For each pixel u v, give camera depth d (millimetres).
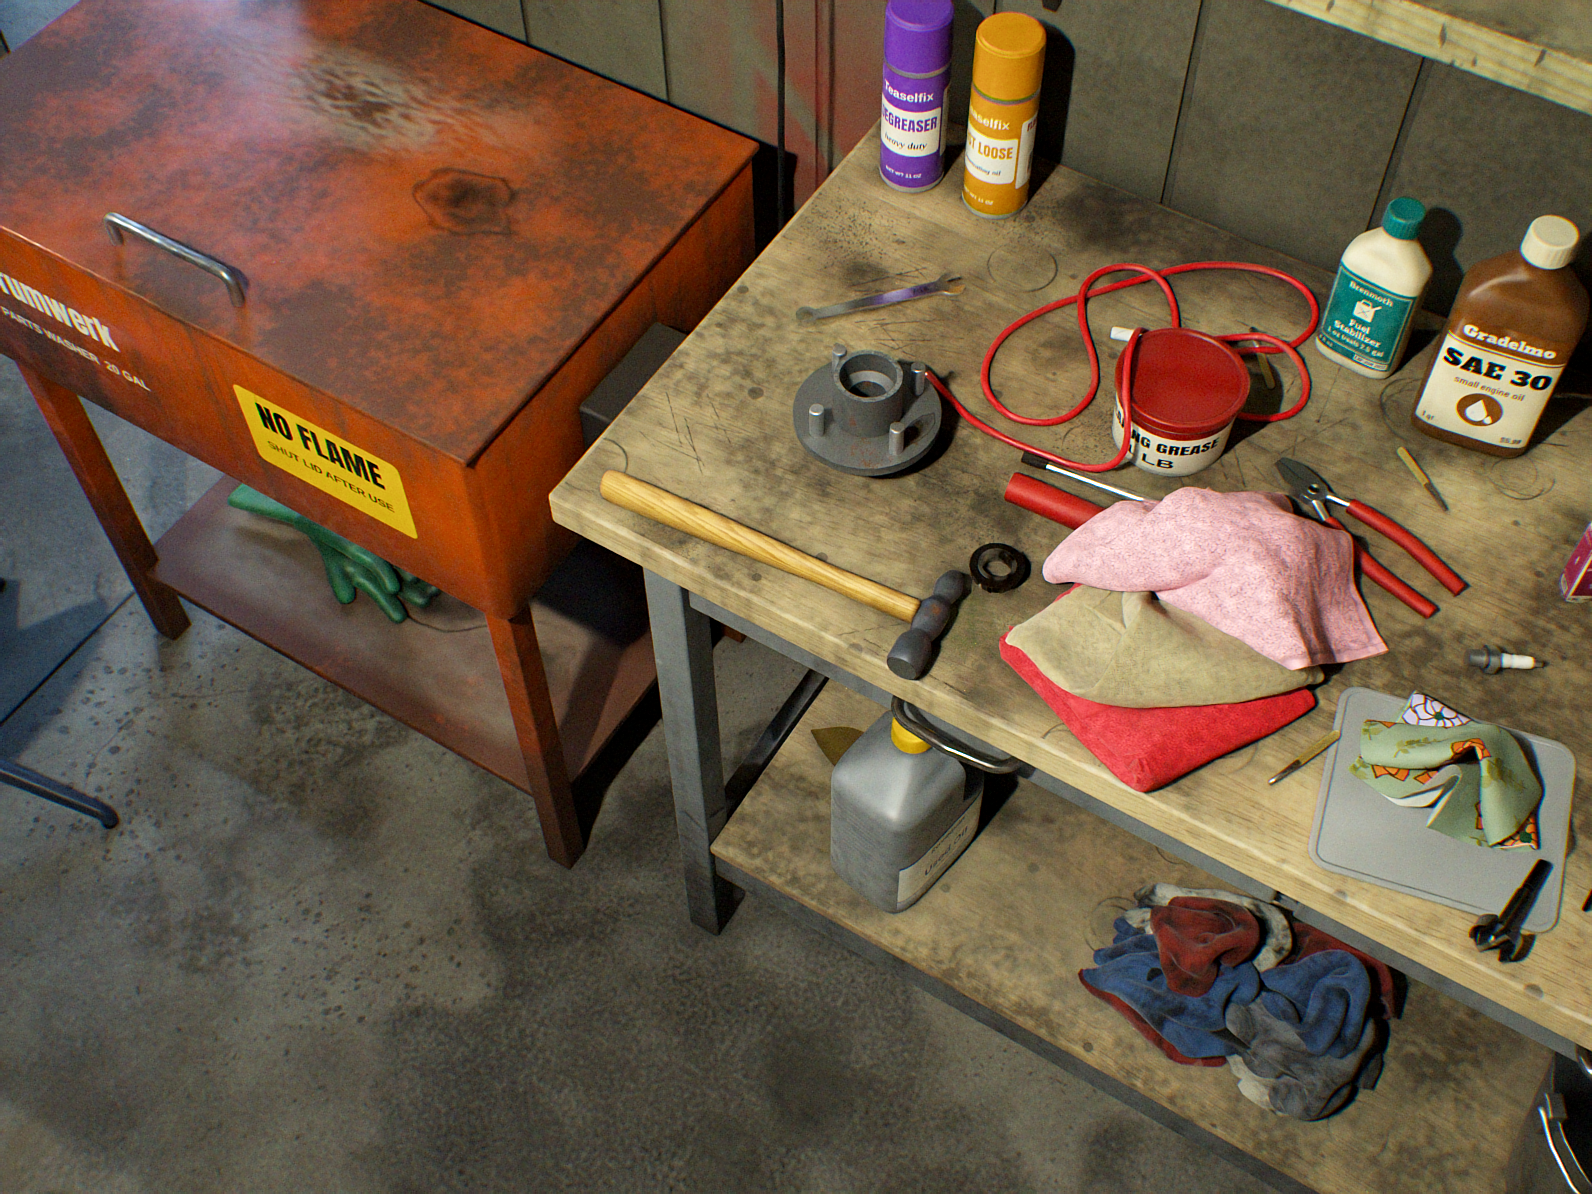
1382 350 1626
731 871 2159
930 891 2085
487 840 2397
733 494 1580
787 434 1620
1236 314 1707
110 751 2473
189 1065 2218
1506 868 1372
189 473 2754
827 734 2195
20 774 2341
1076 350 1680
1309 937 1984
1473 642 1494
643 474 1592
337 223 1813
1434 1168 1904
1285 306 1713
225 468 1960
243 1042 2236
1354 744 1434
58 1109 2186
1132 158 1778
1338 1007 1910
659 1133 2172
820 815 2142
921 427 1571
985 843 2121
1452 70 1524
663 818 2417
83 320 1879
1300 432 1624
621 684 2354
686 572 1544
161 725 2497
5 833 2400
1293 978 1933
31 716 2505
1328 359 1675
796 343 1683
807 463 1600
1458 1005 2008
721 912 2284
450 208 1826
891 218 1780
